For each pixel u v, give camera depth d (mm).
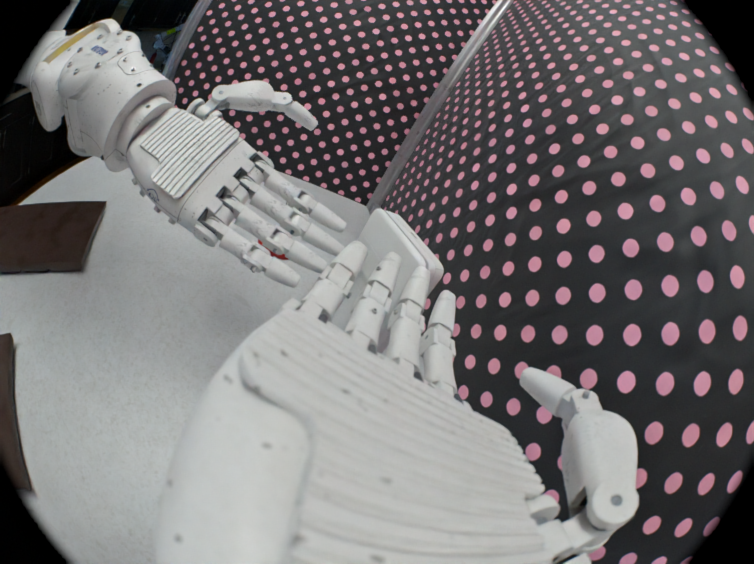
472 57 497
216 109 150
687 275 101
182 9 898
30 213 105
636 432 109
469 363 303
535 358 226
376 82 552
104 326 153
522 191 297
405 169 667
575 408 70
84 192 220
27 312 80
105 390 120
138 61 77
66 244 146
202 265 285
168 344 191
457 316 349
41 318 95
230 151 153
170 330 202
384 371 58
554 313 222
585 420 59
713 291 74
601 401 149
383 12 422
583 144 215
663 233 127
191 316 228
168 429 139
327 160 667
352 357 53
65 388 89
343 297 113
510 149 331
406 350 105
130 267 214
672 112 95
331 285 110
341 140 639
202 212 140
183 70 406
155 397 150
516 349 250
